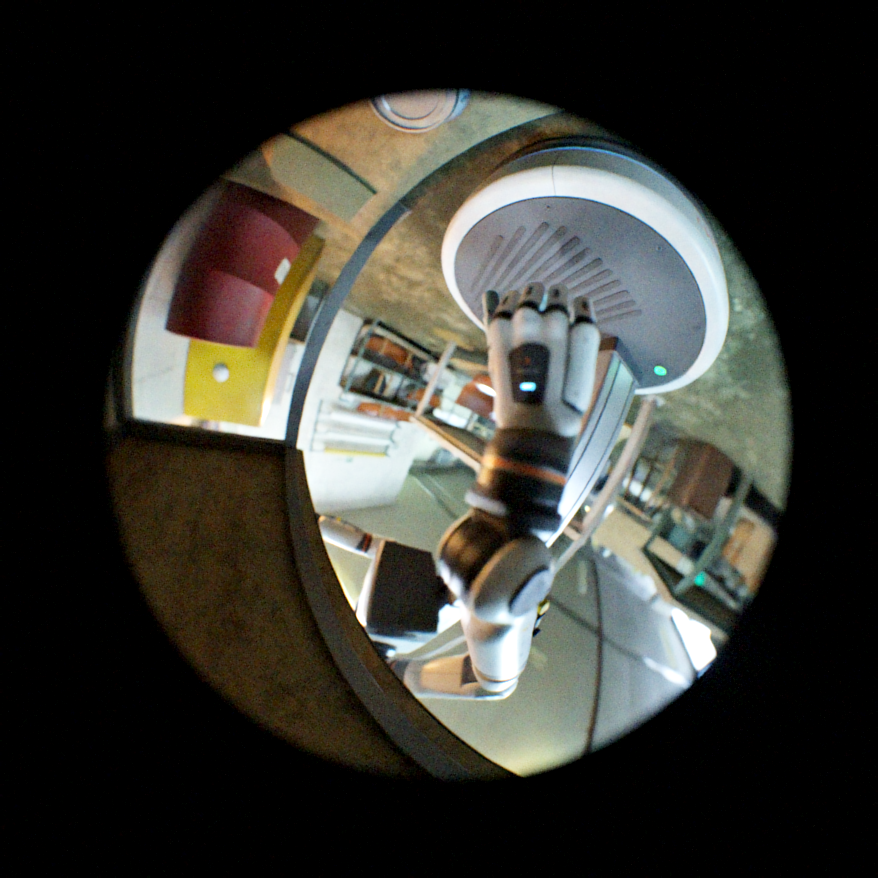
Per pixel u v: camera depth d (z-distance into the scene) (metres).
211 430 0.236
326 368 1.833
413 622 0.279
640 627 1.561
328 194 0.119
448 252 0.203
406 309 1.119
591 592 2.951
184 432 0.164
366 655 0.128
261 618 0.092
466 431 2.212
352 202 0.150
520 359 0.105
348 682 0.072
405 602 0.323
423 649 1.290
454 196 0.207
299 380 0.367
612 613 2.187
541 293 0.104
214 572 0.087
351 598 1.583
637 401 0.646
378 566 0.391
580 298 0.088
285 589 0.153
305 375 0.373
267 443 0.364
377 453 2.809
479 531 0.101
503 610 0.066
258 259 0.192
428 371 2.583
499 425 0.125
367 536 0.590
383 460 3.165
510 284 0.227
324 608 0.146
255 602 0.104
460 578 0.083
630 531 1.994
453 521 4.292
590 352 0.080
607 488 0.669
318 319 0.328
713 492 0.283
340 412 2.078
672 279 0.054
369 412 2.230
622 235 0.058
